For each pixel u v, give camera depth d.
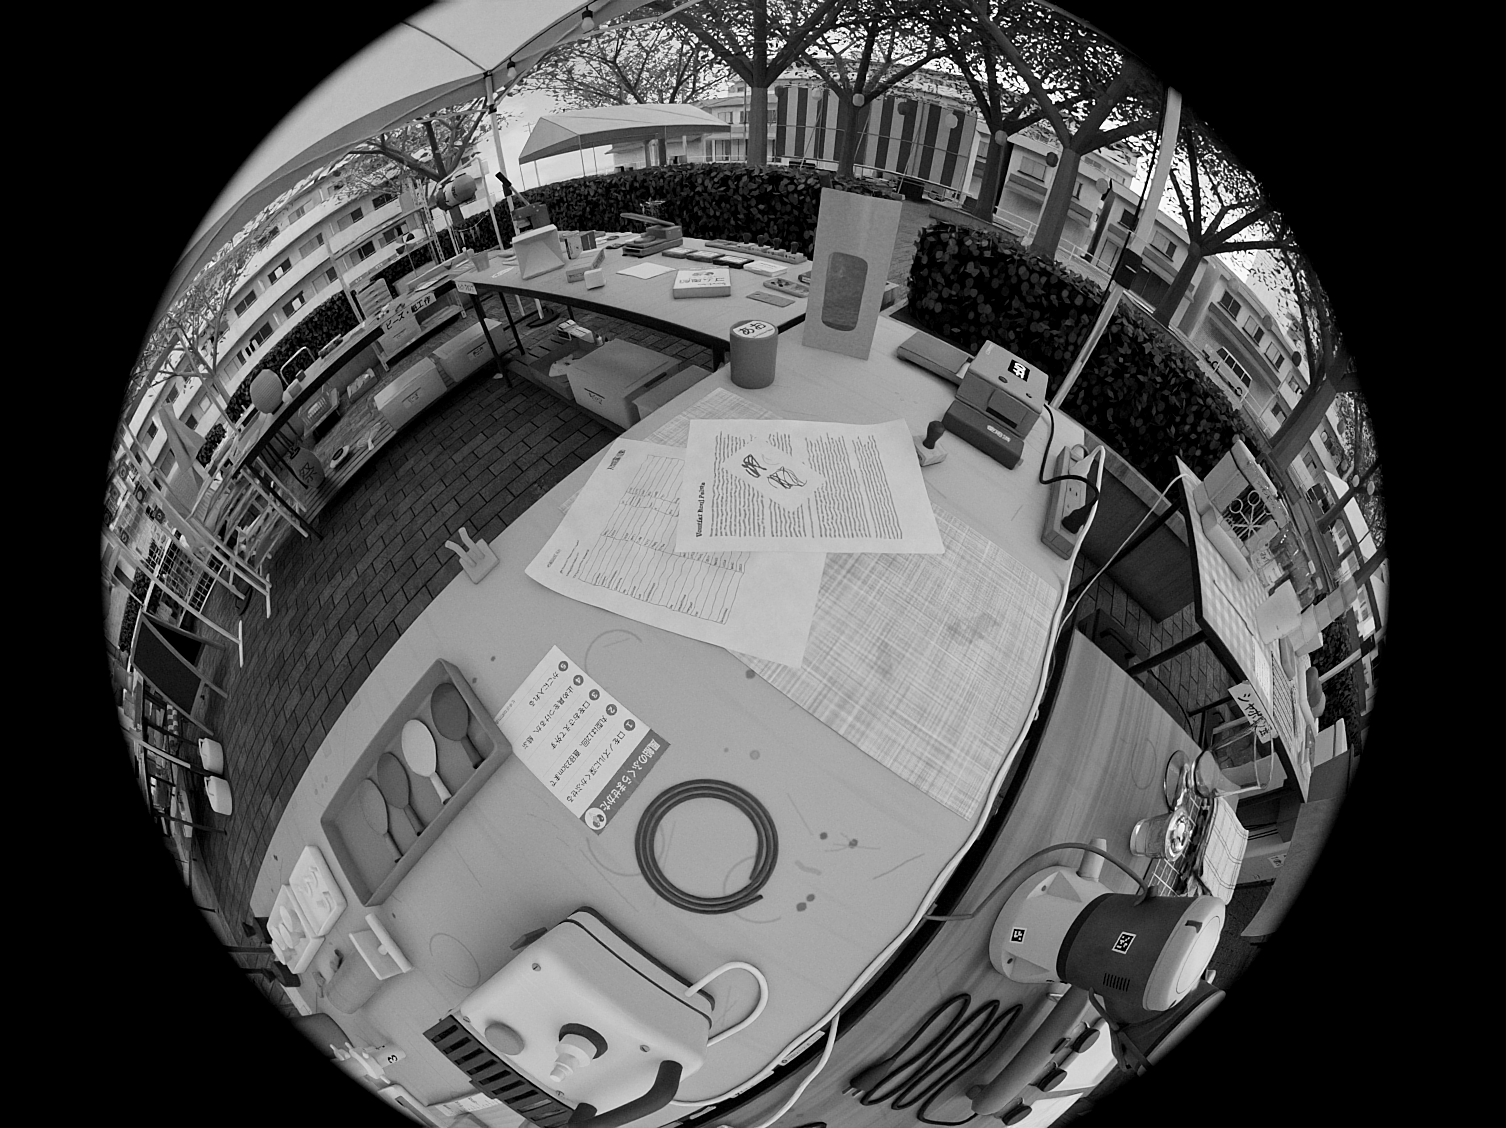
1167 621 1.074
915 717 0.310
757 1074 0.129
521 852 0.241
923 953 0.198
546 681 0.321
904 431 0.469
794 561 0.387
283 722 0.762
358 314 1.685
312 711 0.826
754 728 0.309
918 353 0.571
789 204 1.070
